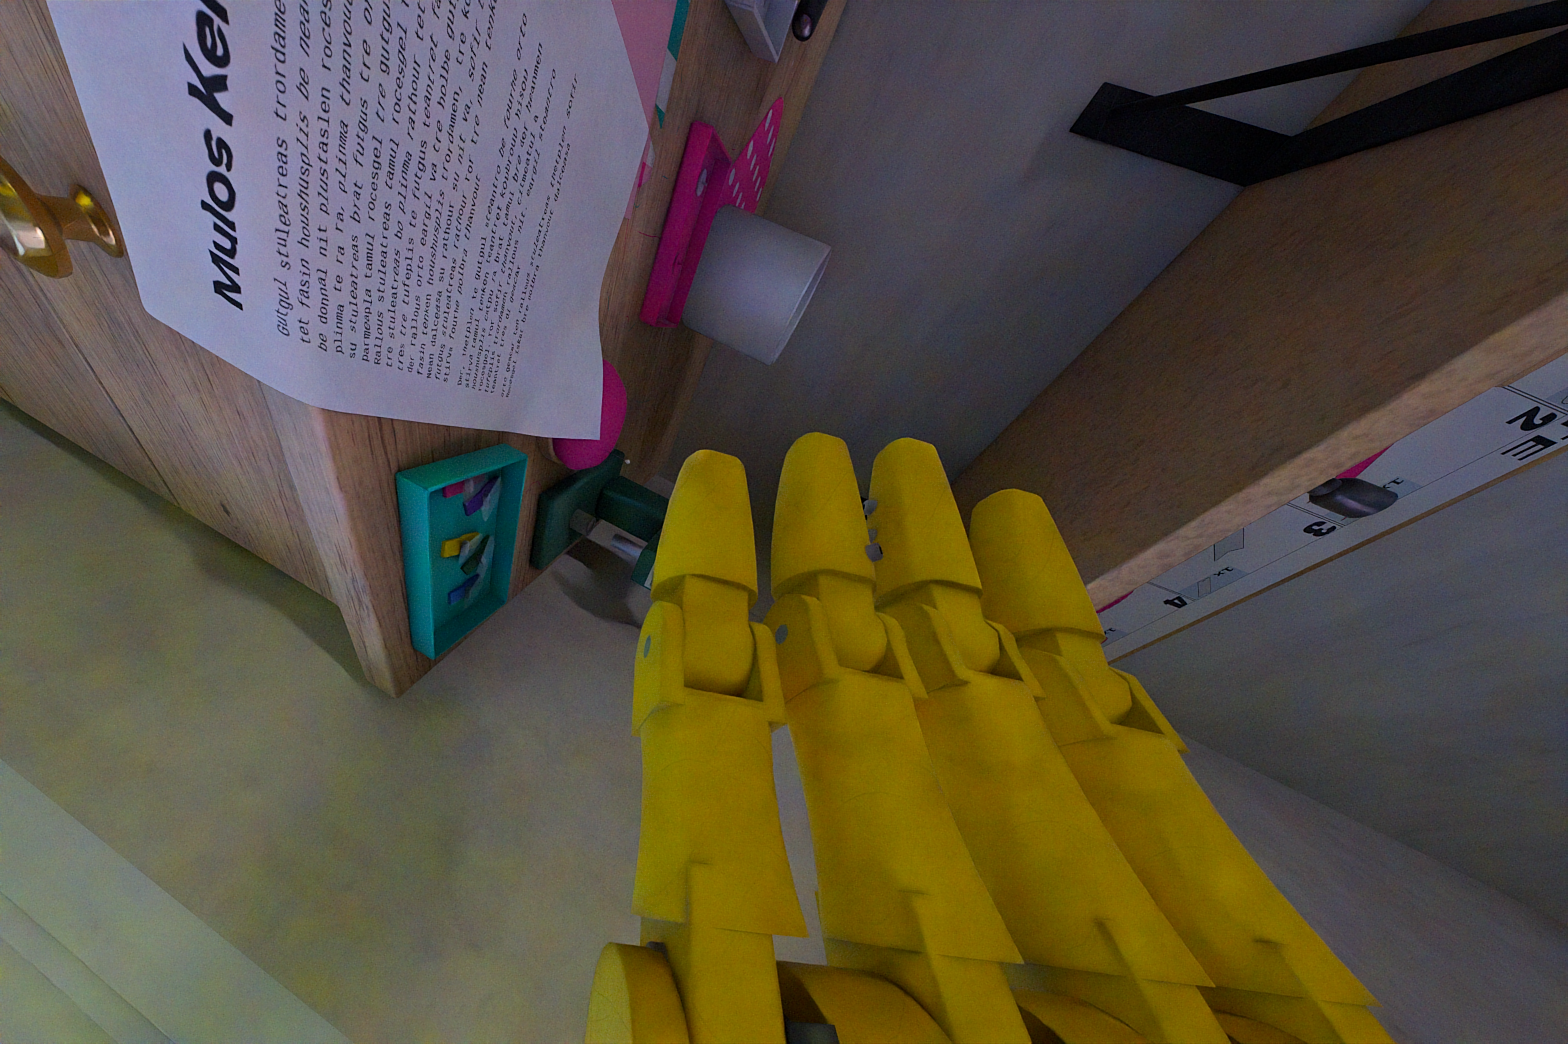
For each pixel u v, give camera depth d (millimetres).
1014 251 364
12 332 241
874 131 359
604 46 142
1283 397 202
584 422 222
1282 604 424
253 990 215
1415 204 193
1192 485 220
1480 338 151
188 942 220
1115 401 306
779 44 229
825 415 501
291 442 135
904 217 380
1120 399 302
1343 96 262
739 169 301
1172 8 275
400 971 186
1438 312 166
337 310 110
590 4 130
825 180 388
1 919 211
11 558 268
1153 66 290
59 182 148
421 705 276
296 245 96
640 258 242
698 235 282
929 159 355
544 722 293
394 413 144
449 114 110
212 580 298
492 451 198
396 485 162
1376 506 200
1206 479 215
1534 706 391
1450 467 320
